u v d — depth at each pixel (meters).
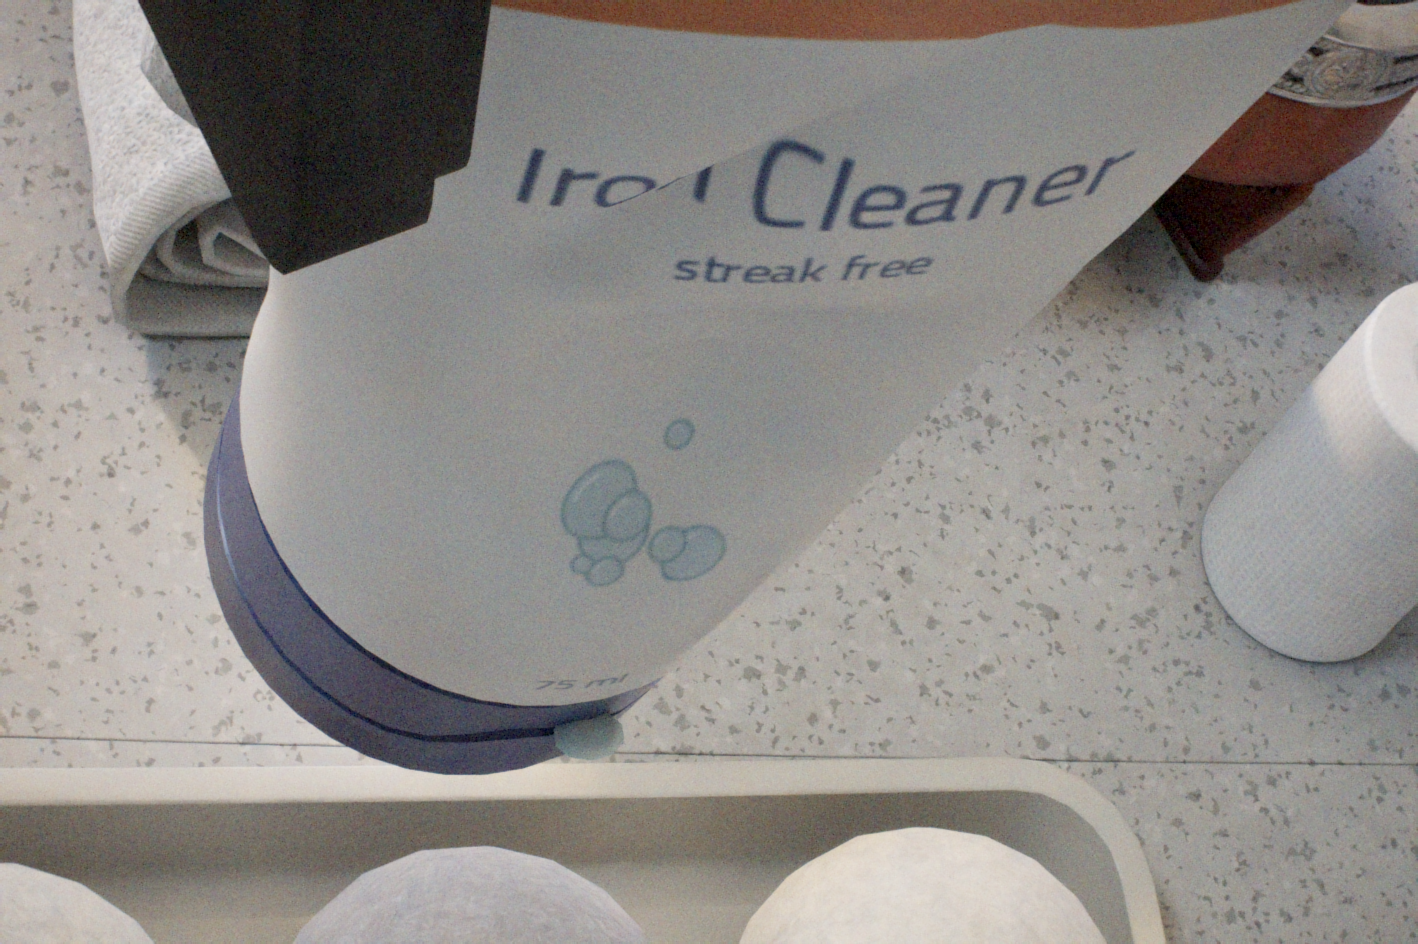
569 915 0.450
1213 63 0.131
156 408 0.547
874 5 0.120
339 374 0.148
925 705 0.566
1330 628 0.582
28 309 0.549
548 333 0.140
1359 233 0.656
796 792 0.515
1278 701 0.590
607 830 0.513
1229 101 0.136
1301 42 0.134
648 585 0.163
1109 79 0.129
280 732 0.524
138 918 0.497
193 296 0.556
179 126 0.524
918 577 0.579
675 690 0.551
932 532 0.585
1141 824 0.567
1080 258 0.145
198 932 0.499
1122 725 0.577
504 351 0.141
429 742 0.191
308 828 0.494
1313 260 0.648
